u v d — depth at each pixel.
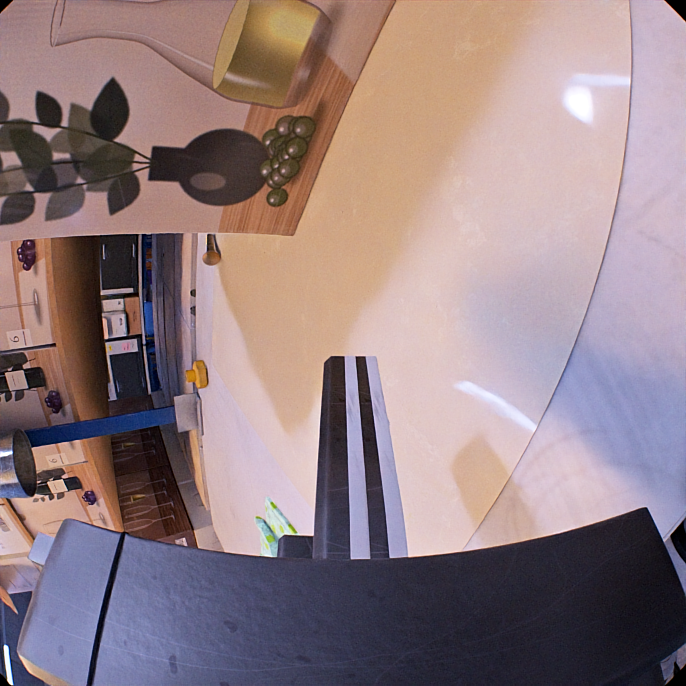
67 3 0.059
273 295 0.274
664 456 0.070
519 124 0.096
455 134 0.119
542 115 0.088
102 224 0.151
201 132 0.145
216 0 0.093
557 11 0.067
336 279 0.200
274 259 0.265
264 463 0.349
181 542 0.783
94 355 0.871
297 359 0.252
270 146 0.171
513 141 0.100
